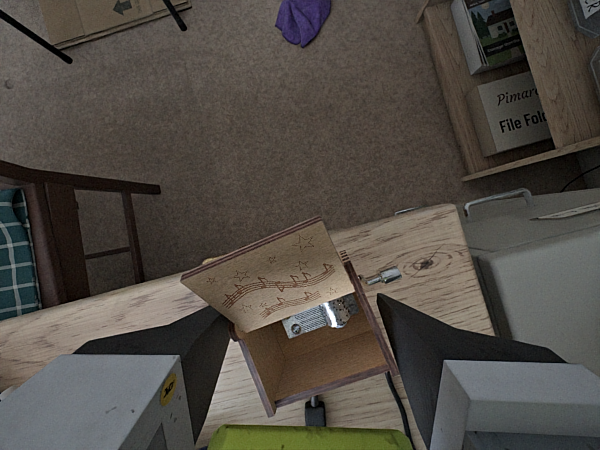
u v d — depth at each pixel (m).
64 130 0.986
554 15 0.568
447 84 0.863
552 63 0.564
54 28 0.976
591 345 0.200
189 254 0.947
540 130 0.783
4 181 0.482
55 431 0.050
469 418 0.057
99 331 0.192
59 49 0.984
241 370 0.186
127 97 0.980
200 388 0.082
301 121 0.948
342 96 0.945
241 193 0.947
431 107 0.930
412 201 0.919
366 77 0.944
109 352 0.074
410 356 0.087
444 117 0.926
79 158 0.979
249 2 0.974
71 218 0.571
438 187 0.917
